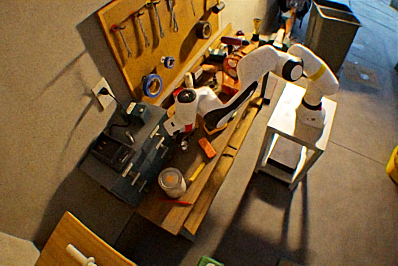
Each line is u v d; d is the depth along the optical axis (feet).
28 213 2.052
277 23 10.734
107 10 2.085
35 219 2.174
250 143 6.870
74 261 1.519
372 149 6.281
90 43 2.170
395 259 4.180
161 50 3.328
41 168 2.121
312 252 4.898
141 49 2.899
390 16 12.103
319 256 4.806
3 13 1.108
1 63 1.310
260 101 6.761
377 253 4.469
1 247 1.400
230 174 6.369
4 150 1.604
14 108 1.600
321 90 3.328
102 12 2.032
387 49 9.399
